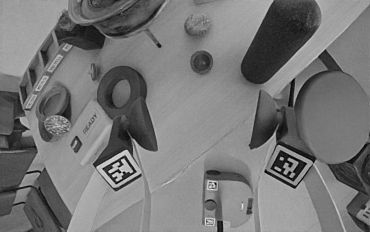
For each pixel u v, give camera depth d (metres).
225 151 0.939
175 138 0.226
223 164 0.940
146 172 0.233
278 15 0.079
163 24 0.231
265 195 0.894
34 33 0.268
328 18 0.185
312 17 0.070
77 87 0.260
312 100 0.391
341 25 0.181
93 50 0.255
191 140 0.222
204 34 0.220
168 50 0.229
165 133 0.228
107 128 0.215
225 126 0.214
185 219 0.978
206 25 0.202
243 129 0.922
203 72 0.213
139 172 0.076
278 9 0.077
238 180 0.775
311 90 0.392
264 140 0.080
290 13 0.073
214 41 0.217
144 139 0.081
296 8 0.071
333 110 0.377
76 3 0.138
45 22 0.272
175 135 0.226
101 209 0.250
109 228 1.089
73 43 0.214
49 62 0.250
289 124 0.068
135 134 0.082
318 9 0.069
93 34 0.216
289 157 0.060
